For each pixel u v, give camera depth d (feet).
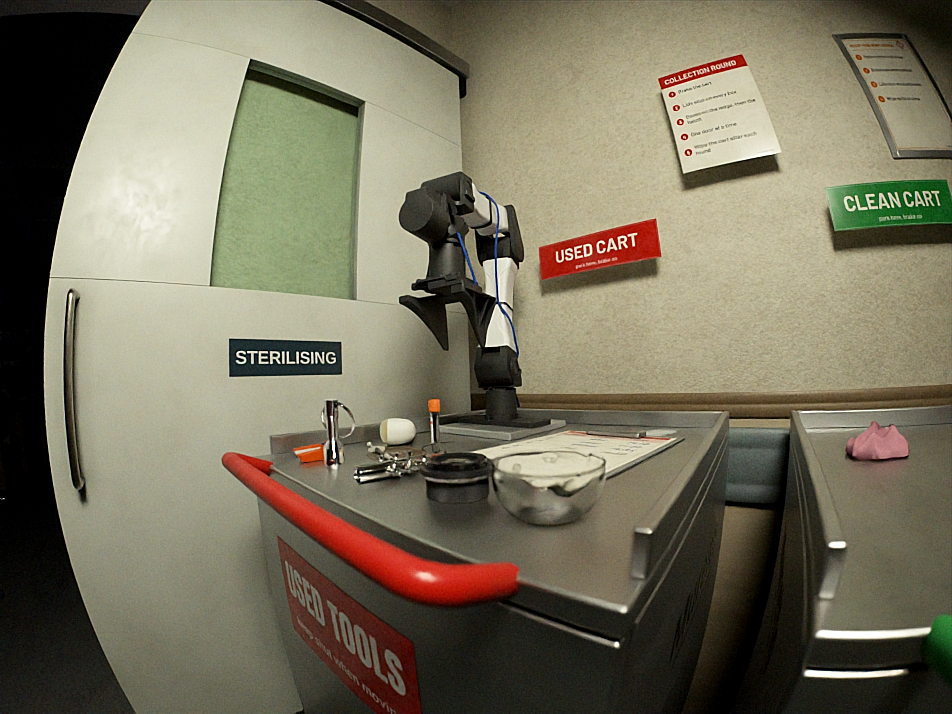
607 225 2.703
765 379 1.951
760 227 1.921
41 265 10.027
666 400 2.404
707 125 1.943
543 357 3.148
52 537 4.947
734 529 2.040
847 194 1.373
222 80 1.852
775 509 1.858
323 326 2.485
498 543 0.774
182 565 1.685
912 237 1.165
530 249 3.218
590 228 2.806
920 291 1.170
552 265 2.873
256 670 1.871
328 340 2.510
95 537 1.336
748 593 1.907
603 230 2.729
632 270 2.582
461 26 3.788
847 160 1.416
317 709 1.461
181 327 1.808
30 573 3.333
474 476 1.045
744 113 1.749
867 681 0.201
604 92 2.609
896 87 0.928
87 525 1.314
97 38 2.599
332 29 2.437
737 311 2.071
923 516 0.405
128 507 1.511
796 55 1.462
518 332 3.328
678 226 2.318
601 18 2.513
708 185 2.136
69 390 1.240
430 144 3.257
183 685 1.484
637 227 2.374
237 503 1.986
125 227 1.538
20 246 7.729
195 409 1.853
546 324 3.123
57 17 1.581
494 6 3.392
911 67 0.732
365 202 2.743
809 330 1.744
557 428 2.442
